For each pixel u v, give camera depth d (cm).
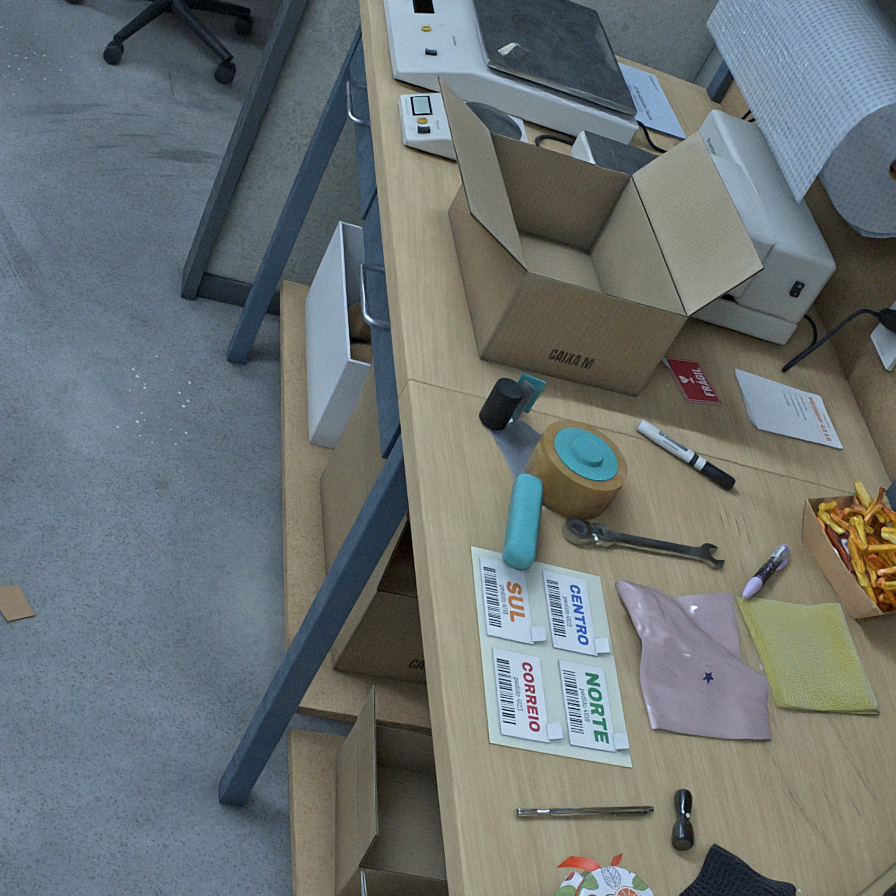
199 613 238.3
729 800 130.7
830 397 192.4
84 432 257.0
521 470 153.0
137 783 209.4
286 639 211.9
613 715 132.6
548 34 221.4
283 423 244.9
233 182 276.3
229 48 380.9
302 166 257.7
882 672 153.9
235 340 283.5
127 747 213.3
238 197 282.5
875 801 138.4
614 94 214.4
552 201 185.7
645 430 166.3
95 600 231.0
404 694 212.1
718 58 263.6
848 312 200.7
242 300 300.2
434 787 201.1
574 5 235.8
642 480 160.9
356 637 204.6
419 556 140.6
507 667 131.4
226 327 294.7
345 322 237.6
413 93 206.1
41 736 208.1
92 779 206.6
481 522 144.8
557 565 144.8
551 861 117.5
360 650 207.0
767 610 152.1
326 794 193.4
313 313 261.7
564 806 122.5
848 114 210.2
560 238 190.4
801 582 159.5
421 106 198.0
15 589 225.0
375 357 182.3
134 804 206.6
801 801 134.3
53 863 193.6
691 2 258.8
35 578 228.9
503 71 209.2
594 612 141.8
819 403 189.2
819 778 137.6
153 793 209.4
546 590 141.0
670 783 129.4
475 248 172.5
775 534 164.0
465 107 172.2
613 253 185.0
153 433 264.1
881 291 193.6
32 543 233.8
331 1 253.0
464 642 132.0
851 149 207.7
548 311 160.5
